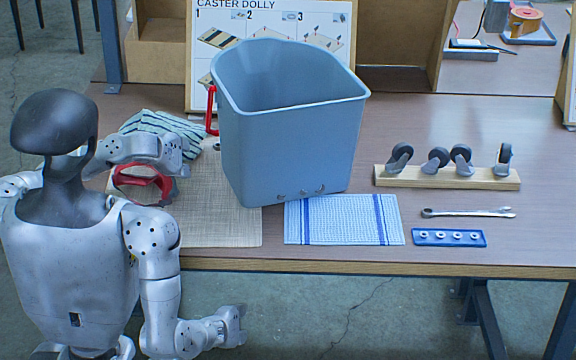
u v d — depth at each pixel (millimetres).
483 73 2221
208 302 2579
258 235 1544
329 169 1622
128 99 2012
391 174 1715
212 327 1348
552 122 1988
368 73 2194
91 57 4151
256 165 1538
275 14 1918
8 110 3631
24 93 3779
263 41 1744
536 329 2526
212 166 1752
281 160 1554
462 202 1670
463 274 1513
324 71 1717
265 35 1925
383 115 1988
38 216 1139
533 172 1782
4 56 4124
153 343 1180
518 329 2523
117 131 1872
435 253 1518
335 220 1594
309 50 1725
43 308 1247
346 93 1631
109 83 2069
